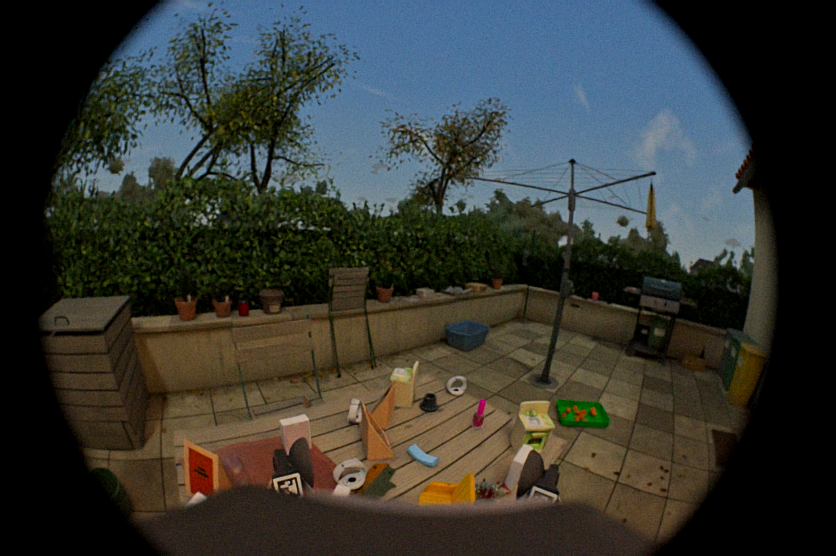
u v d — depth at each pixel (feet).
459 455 1.966
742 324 6.414
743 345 4.223
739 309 6.662
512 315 15.235
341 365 7.521
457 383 7.781
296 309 7.411
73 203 3.281
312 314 7.388
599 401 6.381
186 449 1.152
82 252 3.746
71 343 1.966
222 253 6.743
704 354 7.462
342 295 7.855
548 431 1.893
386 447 1.875
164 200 5.404
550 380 7.842
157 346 4.718
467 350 10.234
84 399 2.051
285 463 0.456
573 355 9.960
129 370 3.470
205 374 5.619
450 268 12.970
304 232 8.813
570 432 5.204
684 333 8.477
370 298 10.955
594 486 3.393
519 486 0.454
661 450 3.710
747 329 5.514
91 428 2.011
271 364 6.853
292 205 7.959
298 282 8.432
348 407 2.554
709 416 4.065
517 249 17.332
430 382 3.221
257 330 3.562
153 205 5.257
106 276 4.464
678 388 6.189
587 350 10.470
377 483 1.603
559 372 8.468
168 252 5.568
